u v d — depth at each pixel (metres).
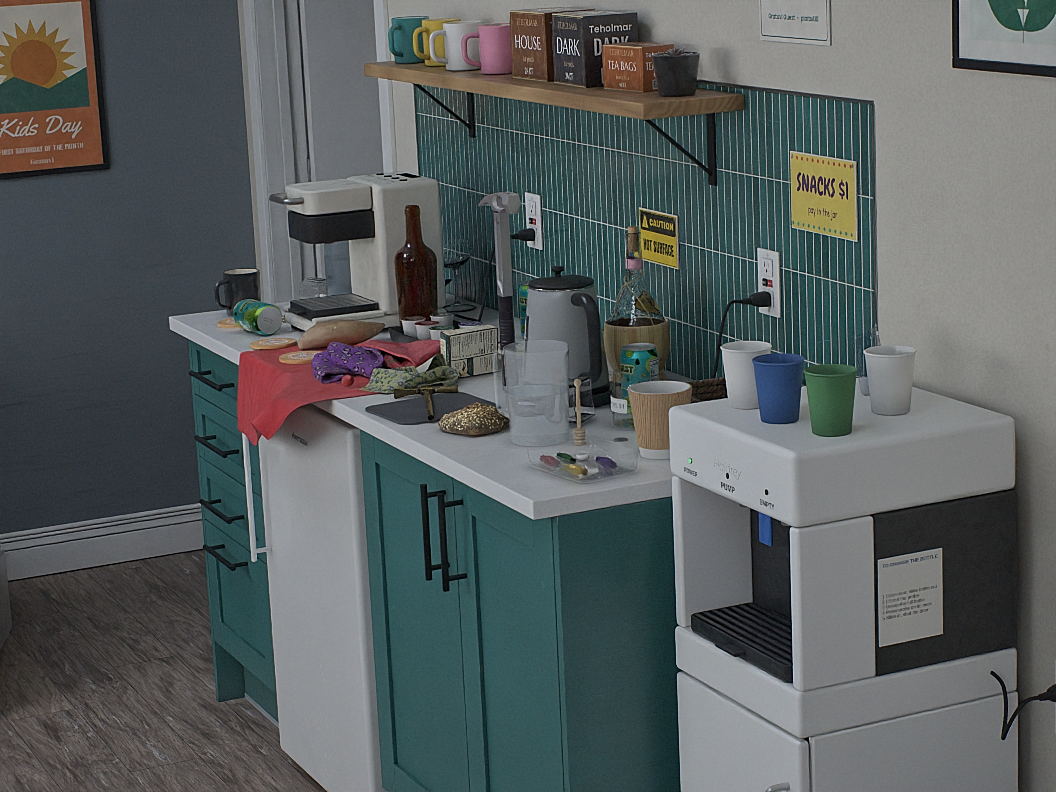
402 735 4.395
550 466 3.795
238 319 5.036
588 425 4.061
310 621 4.737
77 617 6.164
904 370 3.450
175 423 6.646
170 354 6.604
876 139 3.730
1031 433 3.463
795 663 3.353
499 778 3.988
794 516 3.298
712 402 3.607
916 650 3.423
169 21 6.435
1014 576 3.476
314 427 4.555
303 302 5.027
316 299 5.055
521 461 3.836
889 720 3.428
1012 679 3.508
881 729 3.422
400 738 4.407
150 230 6.516
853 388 3.352
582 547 3.641
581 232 4.739
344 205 4.912
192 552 6.714
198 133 6.526
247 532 5.102
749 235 4.132
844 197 3.830
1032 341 3.431
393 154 5.585
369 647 4.484
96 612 6.199
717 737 3.592
